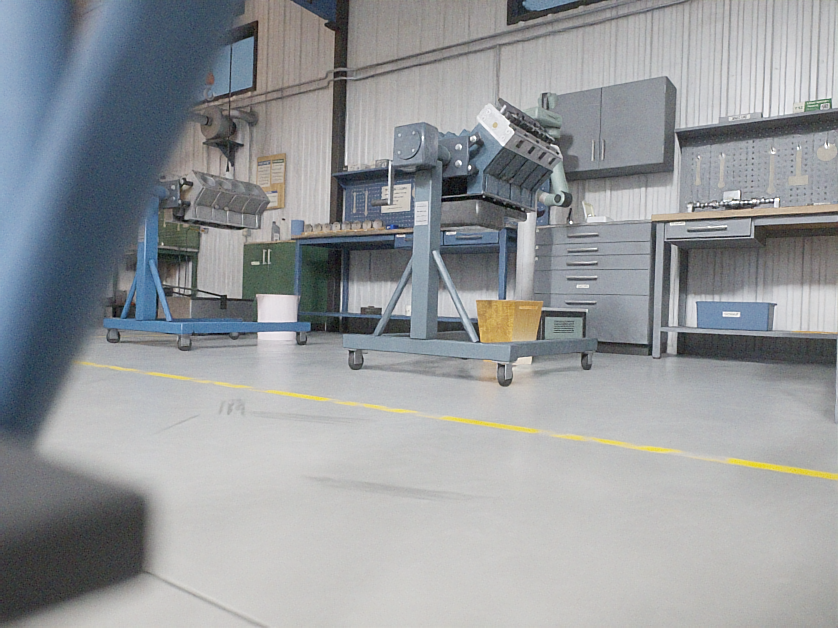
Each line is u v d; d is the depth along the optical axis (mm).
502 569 682
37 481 117
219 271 7506
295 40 6800
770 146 4146
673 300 4532
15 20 174
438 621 565
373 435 1361
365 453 1194
